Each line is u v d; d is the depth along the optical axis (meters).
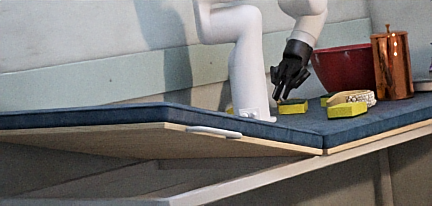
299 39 3.390
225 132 2.512
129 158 3.212
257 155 2.949
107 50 3.228
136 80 3.288
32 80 3.001
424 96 3.447
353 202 4.100
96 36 3.199
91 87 3.156
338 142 2.908
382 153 4.110
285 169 2.787
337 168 4.036
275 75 3.417
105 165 3.203
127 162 3.267
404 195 4.234
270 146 2.710
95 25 3.198
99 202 2.603
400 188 4.240
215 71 3.548
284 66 3.393
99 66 3.182
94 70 3.168
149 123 2.466
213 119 2.552
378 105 3.334
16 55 2.984
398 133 3.129
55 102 3.057
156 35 3.380
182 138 2.623
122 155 3.128
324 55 3.591
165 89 3.377
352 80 3.584
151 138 2.654
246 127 2.637
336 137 2.902
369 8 4.221
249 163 3.042
